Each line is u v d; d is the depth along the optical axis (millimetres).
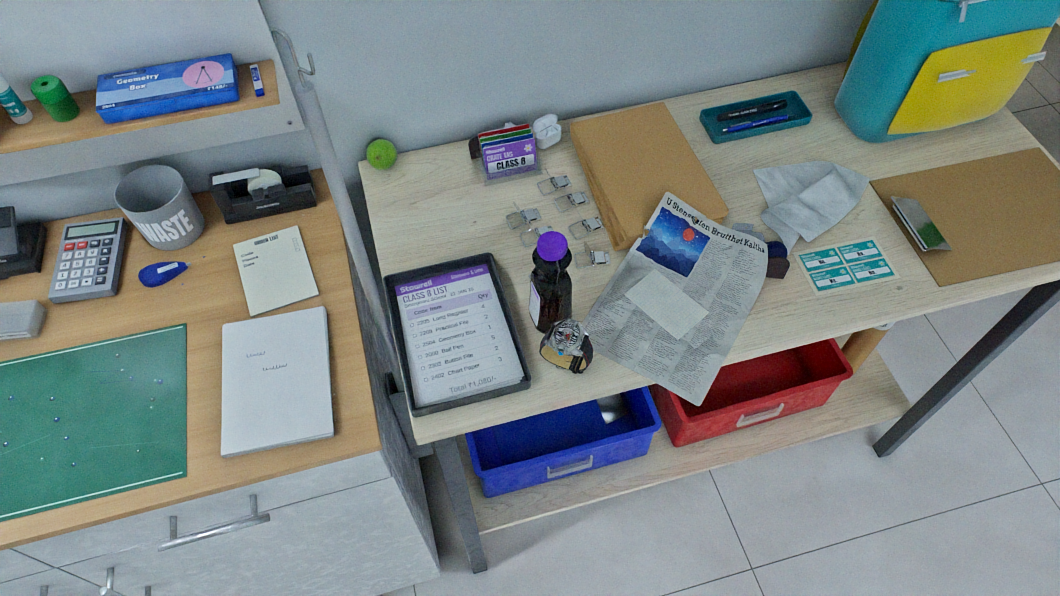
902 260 1165
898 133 1263
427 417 1024
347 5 1054
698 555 1796
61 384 1055
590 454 1614
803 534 1822
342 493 1141
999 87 1200
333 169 837
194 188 1251
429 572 1646
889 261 1163
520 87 1263
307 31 1070
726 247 1157
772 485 1890
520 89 1266
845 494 1876
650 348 1081
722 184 1256
